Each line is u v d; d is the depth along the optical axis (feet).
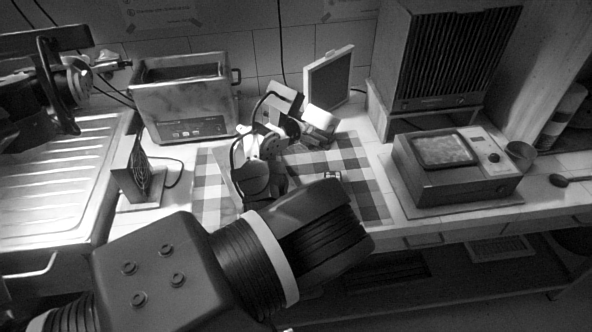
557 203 2.706
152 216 2.787
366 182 2.945
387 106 3.049
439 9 2.424
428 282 4.402
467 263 4.566
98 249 0.930
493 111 3.409
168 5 3.167
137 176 2.694
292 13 3.363
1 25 3.119
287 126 2.137
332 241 1.042
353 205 2.774
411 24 2.446
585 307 4.626
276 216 1.058
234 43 3.502
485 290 4.296
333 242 1.034
